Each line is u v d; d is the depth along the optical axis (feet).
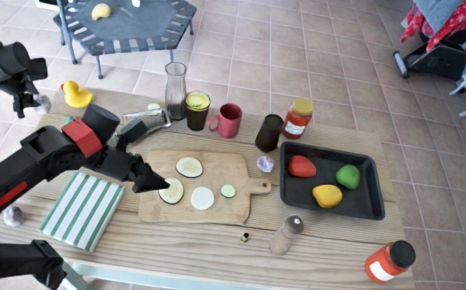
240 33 9.899
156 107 3.624
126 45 7.319
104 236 2.666
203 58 8.841
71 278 3.881
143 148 3.282
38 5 9.211
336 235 3.009
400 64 10.024
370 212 3.209
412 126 8.449
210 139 3.495
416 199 6.936
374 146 3.826
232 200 2.999
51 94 7.174
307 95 8.552
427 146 8.063
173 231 2.787
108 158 1.903
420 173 7.438
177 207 2.869
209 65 8.694
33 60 2.200
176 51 8.843
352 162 3.546
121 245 2.643
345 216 3.154
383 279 2.660
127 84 7.745
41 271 2.039
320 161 3.534
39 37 8.381
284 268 2.737
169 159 3.177
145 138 3.365
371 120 8.324
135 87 7.725
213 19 10.153
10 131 6.371
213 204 2.942
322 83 8.976
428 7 8.237
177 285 4.406
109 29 7.644
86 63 7.985
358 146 3.784
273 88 8.518
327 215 3.130
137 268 2.550
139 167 1.935
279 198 3.163
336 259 2.860
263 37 9.962
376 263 2.651
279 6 11.372
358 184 3.357
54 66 7.755
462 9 7.395
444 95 9.686
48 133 1.620
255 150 3.497
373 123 8.263
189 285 4.431
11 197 1.465
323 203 3.130
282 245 2.618
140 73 8.064
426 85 9.824
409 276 2.845
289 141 3.463
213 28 9.836
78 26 7.536
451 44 9.256
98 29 7.585
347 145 3.766
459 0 7.250
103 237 2.659
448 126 8.746
